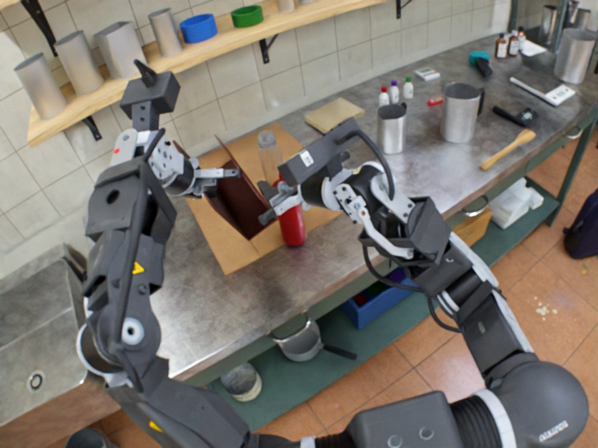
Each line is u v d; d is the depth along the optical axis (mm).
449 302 517
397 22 1309
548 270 1725
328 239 912
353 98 1313
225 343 765
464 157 1041
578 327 1492
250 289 847
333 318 1535
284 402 1326
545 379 341
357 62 1335
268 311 804
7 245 998
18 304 1034
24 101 810
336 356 1423
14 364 1025
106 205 358
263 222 514
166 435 293
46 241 1086
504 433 307
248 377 1407
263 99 1229
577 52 1162
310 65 1241
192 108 1113
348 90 1354
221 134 1232
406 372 1528
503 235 1677
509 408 329
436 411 322
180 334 791
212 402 333
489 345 418
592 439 1167
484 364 409
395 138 1044
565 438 289
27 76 643
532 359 377
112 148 1043
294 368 1413
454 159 1040
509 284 1719
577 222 1644
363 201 444
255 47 1098
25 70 633
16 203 949
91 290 356
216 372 870
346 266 854
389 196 441
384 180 445
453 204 931
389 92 1250
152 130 439
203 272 895
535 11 1699
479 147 1062
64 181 1010
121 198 358
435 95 1271
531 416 313
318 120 1214
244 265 888
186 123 1133
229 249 926
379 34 1304
